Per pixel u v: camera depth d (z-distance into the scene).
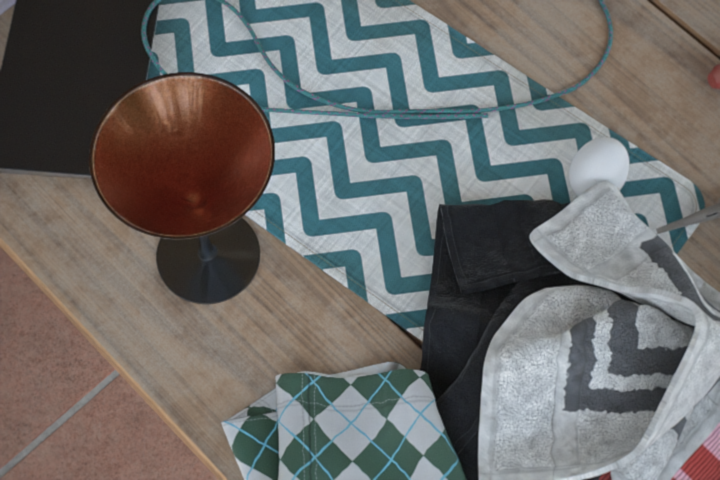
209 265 1.026
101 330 1.015
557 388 0.950
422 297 1.022
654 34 1.113
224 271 1.026
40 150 1.059
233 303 1.023
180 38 1.107
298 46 1.105
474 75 1.095
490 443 0.948
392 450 0.963
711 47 1.111
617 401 0.950
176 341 1.011
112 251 1.039
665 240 1.041
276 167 1.063
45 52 1.093
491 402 0.949
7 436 1.751
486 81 1.093
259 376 1.001
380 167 1.064
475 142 1.072
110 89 1.079
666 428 0.926
